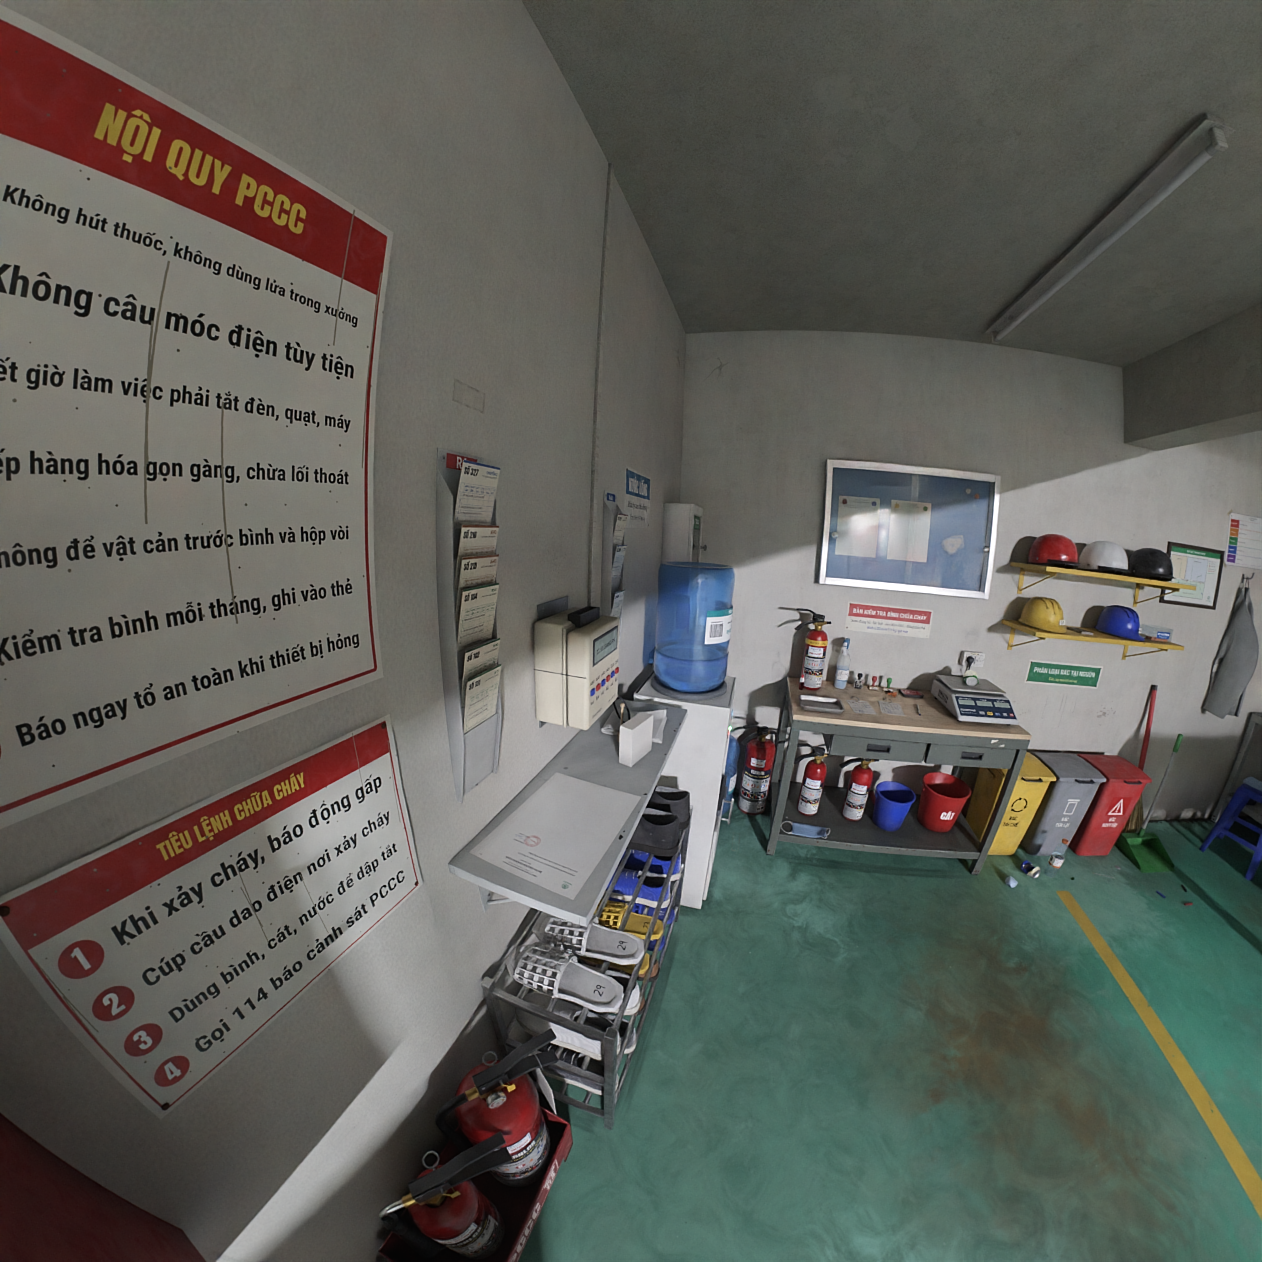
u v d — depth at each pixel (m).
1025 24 0.259
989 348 1.503
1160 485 1.277
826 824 1.773
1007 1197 0.325
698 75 0.567
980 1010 0.840
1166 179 0.374
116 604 0.191
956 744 1.418
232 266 0.221
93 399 0.156
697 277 1.444
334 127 0.249
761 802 2.043
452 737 0.587
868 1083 0.715
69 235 0.106
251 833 0.291
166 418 0.209
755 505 2.018
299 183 0.243
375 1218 0.283
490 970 0.694
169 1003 0.179
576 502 0.959
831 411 1.824
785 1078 0.774
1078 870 1.290
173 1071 0.157
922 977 1.020
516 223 0.575
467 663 0.572
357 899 0.407
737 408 1.966
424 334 0.455
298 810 0.344
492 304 0.568
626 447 1.258
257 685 0.309
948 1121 0.552
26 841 0.118
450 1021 0.557
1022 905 1.206
